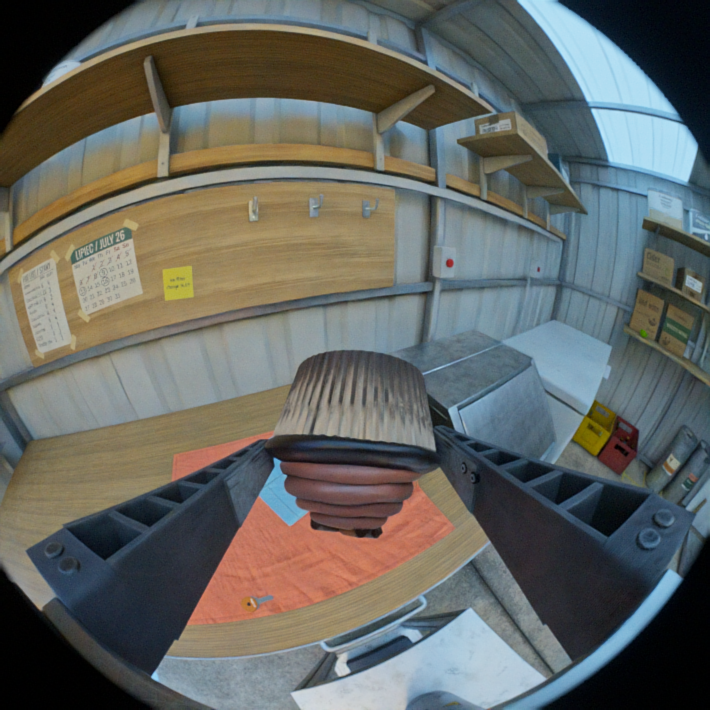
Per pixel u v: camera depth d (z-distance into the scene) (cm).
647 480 61.6
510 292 121.2
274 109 40.9
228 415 57.9
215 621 14.8
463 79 47.8
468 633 17.2
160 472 38.4
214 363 65.2
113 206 29.5
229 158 40.7
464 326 107.9
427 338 94.1
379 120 47.5
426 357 78.6
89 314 35.7
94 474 31.3
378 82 30.6
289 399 8.2
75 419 43.5
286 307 64.1
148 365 54.5
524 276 123.7
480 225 87.5
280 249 54.2
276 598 20.7
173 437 48.5
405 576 24.2
